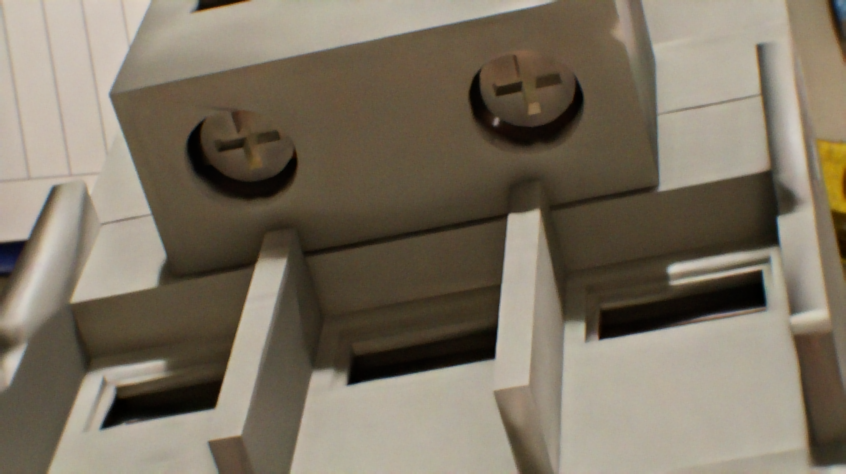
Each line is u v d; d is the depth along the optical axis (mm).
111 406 132
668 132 133
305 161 128
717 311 127
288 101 126
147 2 469
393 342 130
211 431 112
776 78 127
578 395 118
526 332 113
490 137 127
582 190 127
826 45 552
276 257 127
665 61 141
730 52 140
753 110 132
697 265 126
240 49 128
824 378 105
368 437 120
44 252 131
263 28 129
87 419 129
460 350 136
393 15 126
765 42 131
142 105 127
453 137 126
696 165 128
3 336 125
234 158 131
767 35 141
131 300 133
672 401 115
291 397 122
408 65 124
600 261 129
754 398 113
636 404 116
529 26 123
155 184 129
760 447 110
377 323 130
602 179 127
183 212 130
